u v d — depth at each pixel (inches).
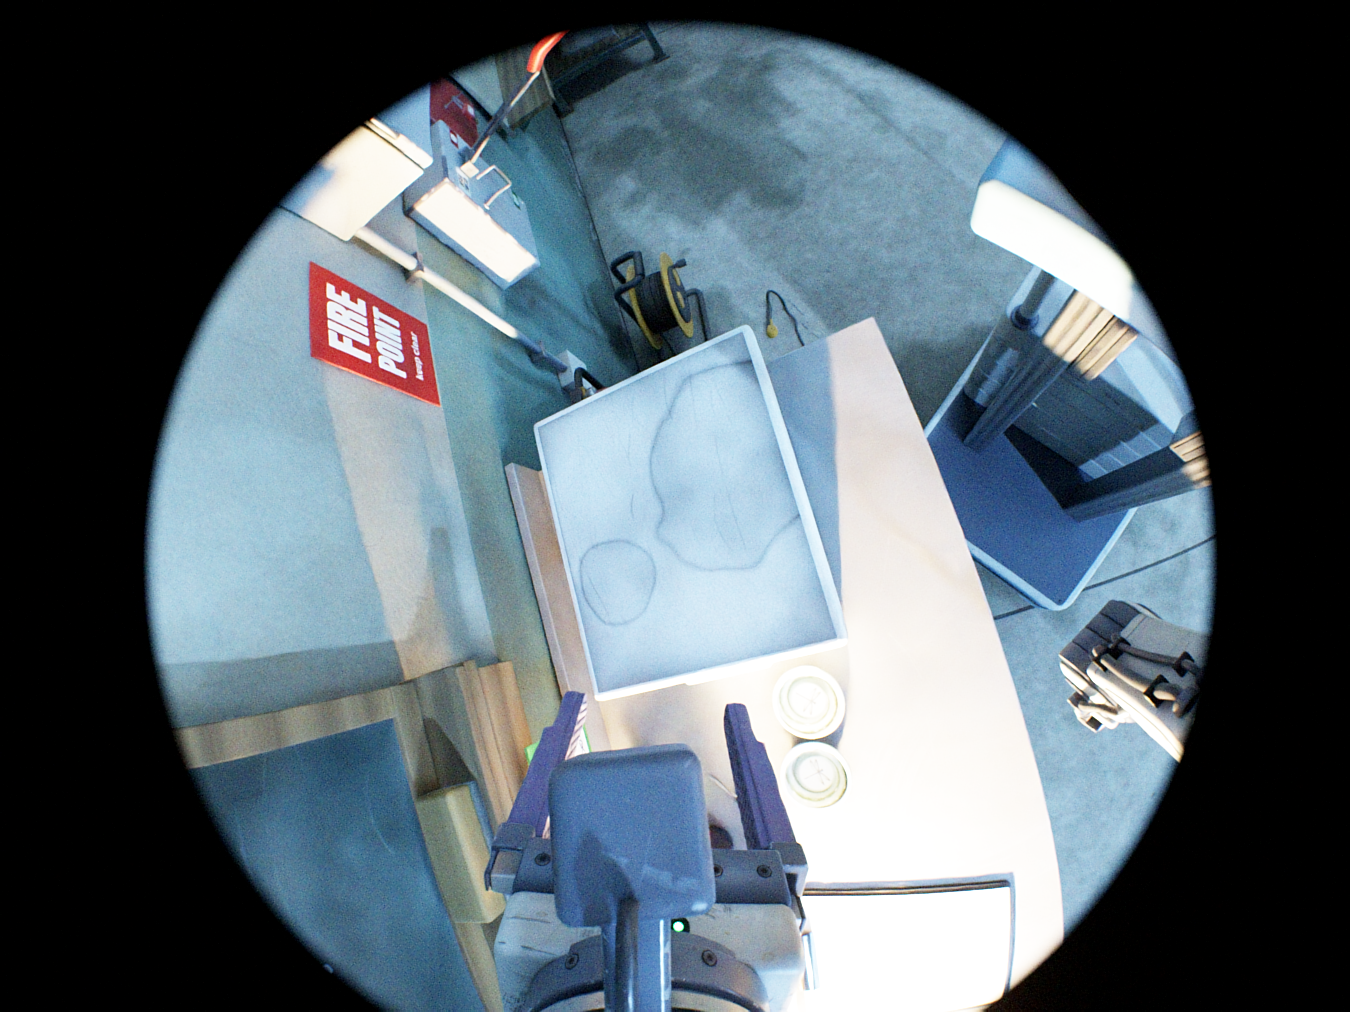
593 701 29.34
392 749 16.65
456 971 15.24
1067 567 41.88
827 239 59.44
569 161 72.54
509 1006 4.28
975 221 9.77
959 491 45.68
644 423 21.18
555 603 29.02
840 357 25.42
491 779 16.63
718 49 66.03
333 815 13.77
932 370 54.64
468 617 23.67
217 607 13.13
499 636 25.29
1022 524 43.49
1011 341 32.88
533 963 4.06
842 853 24.41
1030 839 21.12
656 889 2.47
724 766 26.92
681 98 68.00
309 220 20.17
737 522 19.51
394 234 26.59
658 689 28.53
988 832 21.89
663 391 20.91
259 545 15.07
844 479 25.17
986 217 9.38
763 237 62.56
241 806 11.20
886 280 56.70
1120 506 33.33
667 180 68.20
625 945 2.18
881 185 56.96
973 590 22.76
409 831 16.03
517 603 27.54
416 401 24.82
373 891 13.91
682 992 3.50
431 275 27.23
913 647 23.67
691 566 20.16
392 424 22.75
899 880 23.28
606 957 2.83
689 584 20.16
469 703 16.94
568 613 29.96
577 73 68.68
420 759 17.28
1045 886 20.60
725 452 19.80
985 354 37.31
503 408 32.68
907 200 55.78
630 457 21.37
